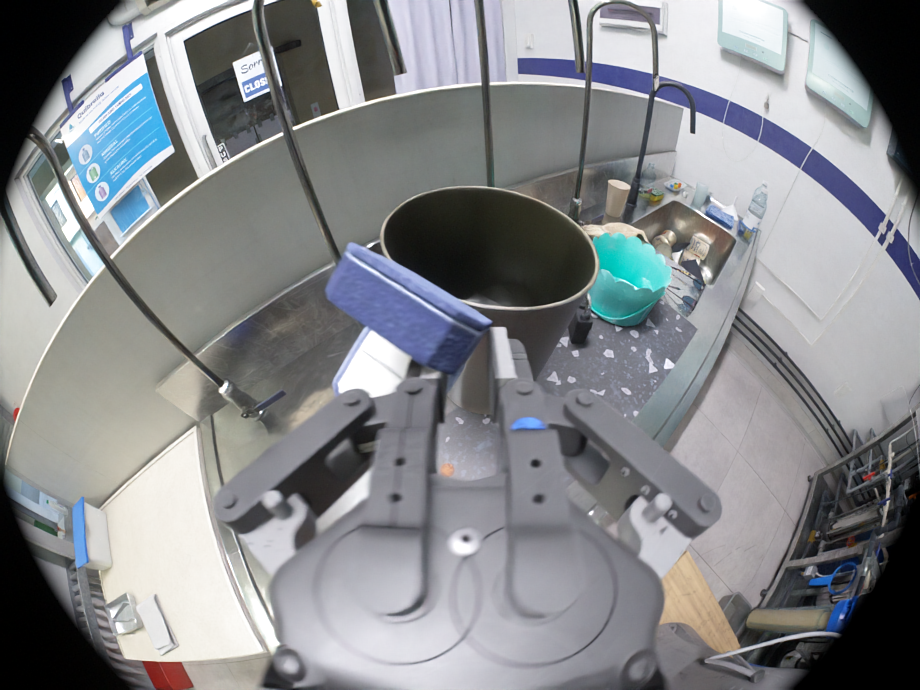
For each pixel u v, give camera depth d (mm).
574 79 1253
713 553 709
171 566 263
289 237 441
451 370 98
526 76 1500
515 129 557
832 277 525
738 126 655
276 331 513
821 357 699
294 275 496
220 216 329
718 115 712
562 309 228
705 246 918
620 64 944
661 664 162
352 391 85
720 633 190
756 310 1081
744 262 694
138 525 298
